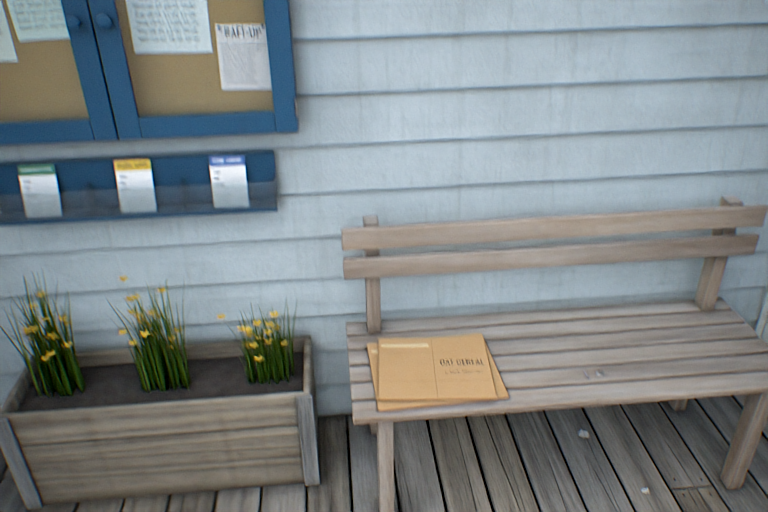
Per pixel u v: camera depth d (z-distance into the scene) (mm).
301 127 1881
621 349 2022
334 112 1871
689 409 2427
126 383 2102
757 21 1846
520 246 2150
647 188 2090
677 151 2032
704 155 2046
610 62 1870
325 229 2048
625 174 2048
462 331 2115
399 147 1946
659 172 2056
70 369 2071
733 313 2178
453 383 1871
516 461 2226
